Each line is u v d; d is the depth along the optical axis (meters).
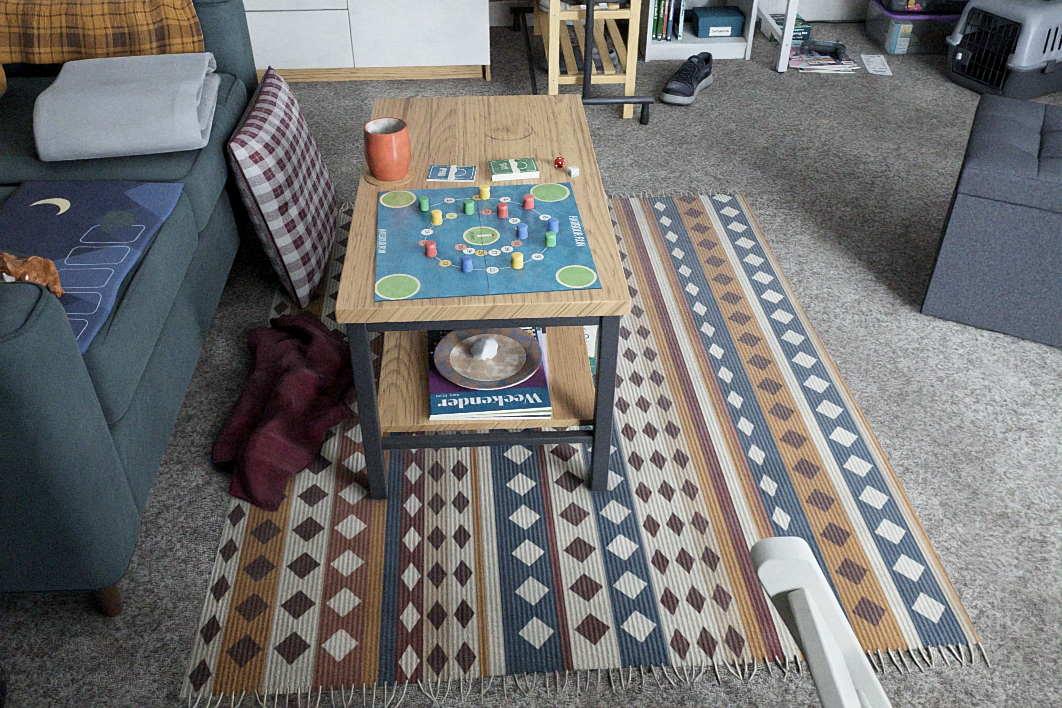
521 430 1.843
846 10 3.728
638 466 1.764
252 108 2.090
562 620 1.492
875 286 2.247
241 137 1.959
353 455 1.790
